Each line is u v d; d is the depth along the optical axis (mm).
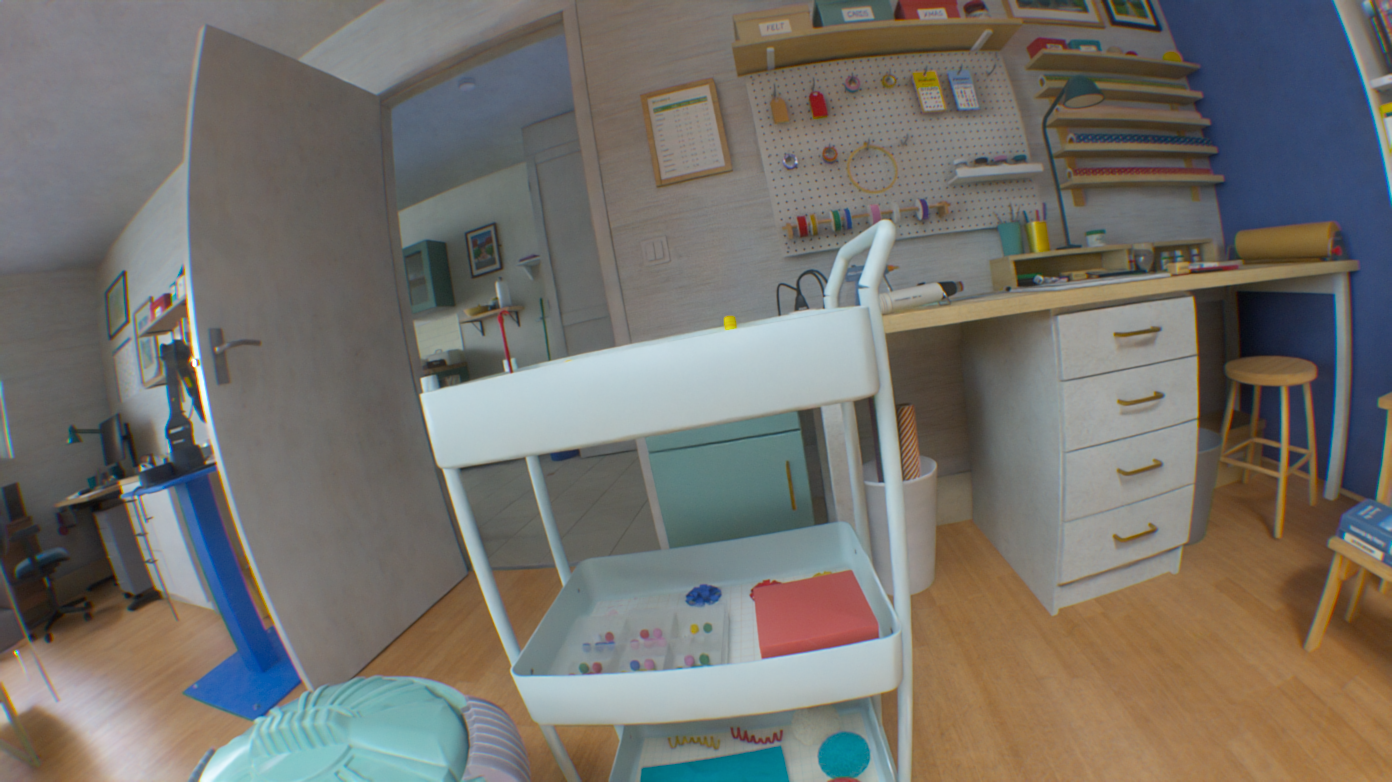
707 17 1421
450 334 4384
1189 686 612
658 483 1249
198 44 716
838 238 1477
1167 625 793
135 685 885
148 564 1607
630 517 2305
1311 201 813
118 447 1927
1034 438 1049
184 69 1145
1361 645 391
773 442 1199
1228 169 1167
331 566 1205
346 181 1428
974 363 1387
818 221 1424
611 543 2031
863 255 1513
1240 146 1065
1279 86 774
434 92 2449
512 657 515
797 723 727
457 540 1911
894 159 1377
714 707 466
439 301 4089
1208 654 655
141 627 1325
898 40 1275
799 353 406
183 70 1146
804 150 1440
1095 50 1165
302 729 322
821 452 1541
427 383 467
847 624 487
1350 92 496
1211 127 1179
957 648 1000
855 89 1341
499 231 4174
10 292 1172
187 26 941
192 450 1052
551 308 3544
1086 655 826
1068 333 869
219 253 915
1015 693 806
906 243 1490
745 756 711
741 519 1241
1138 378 862
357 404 1445
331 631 1134
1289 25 610
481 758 373
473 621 1498
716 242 1556
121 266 1973
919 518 1215
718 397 415
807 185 1459
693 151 1503
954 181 1365
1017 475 1172
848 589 553
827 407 961
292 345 1186
